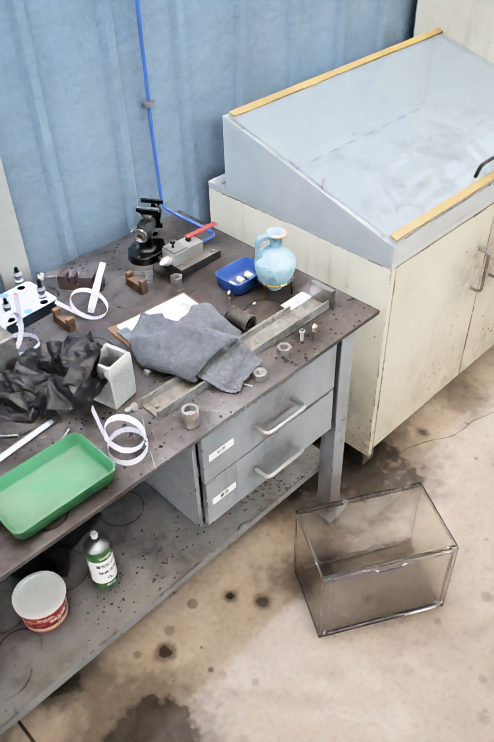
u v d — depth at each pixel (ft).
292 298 5.835
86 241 6.547
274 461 5.922
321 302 5.797
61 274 6.012
